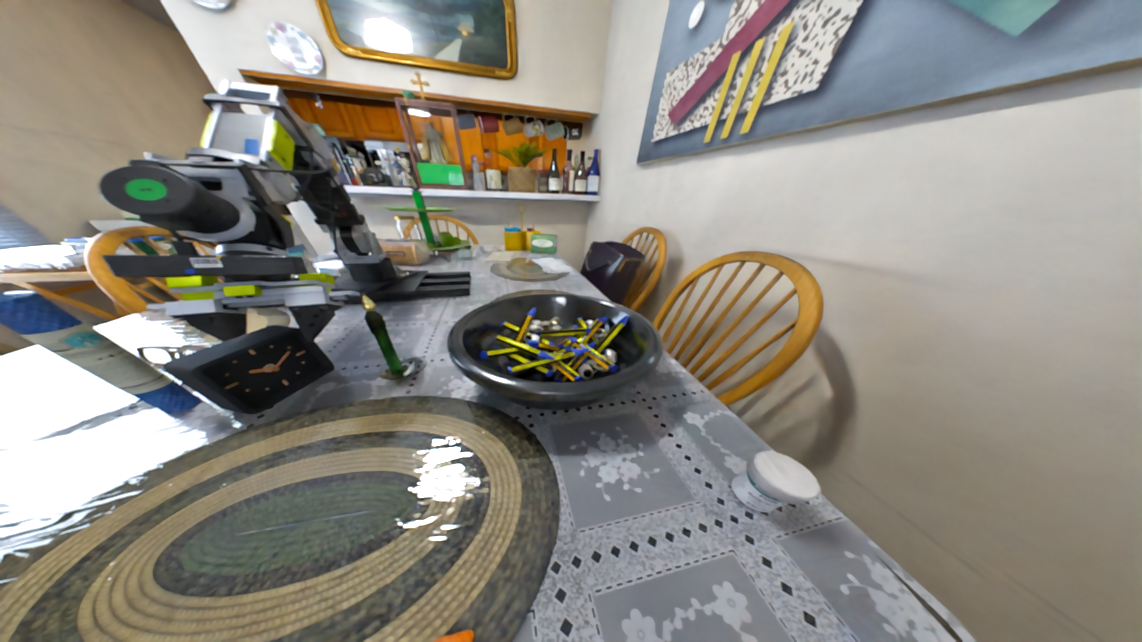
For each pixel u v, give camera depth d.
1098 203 0.338
